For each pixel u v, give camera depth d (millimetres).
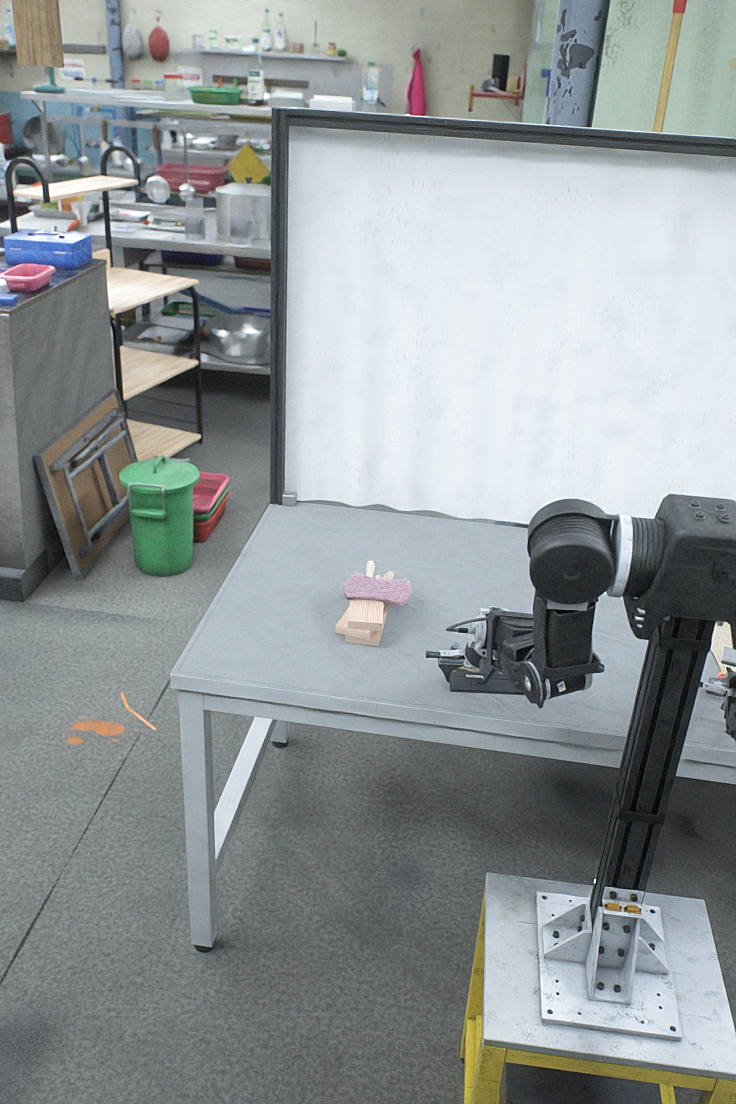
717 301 2001
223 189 4703
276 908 2170
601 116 2442
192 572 3466
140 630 3122
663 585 1151
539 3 5176
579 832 2427
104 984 1977
